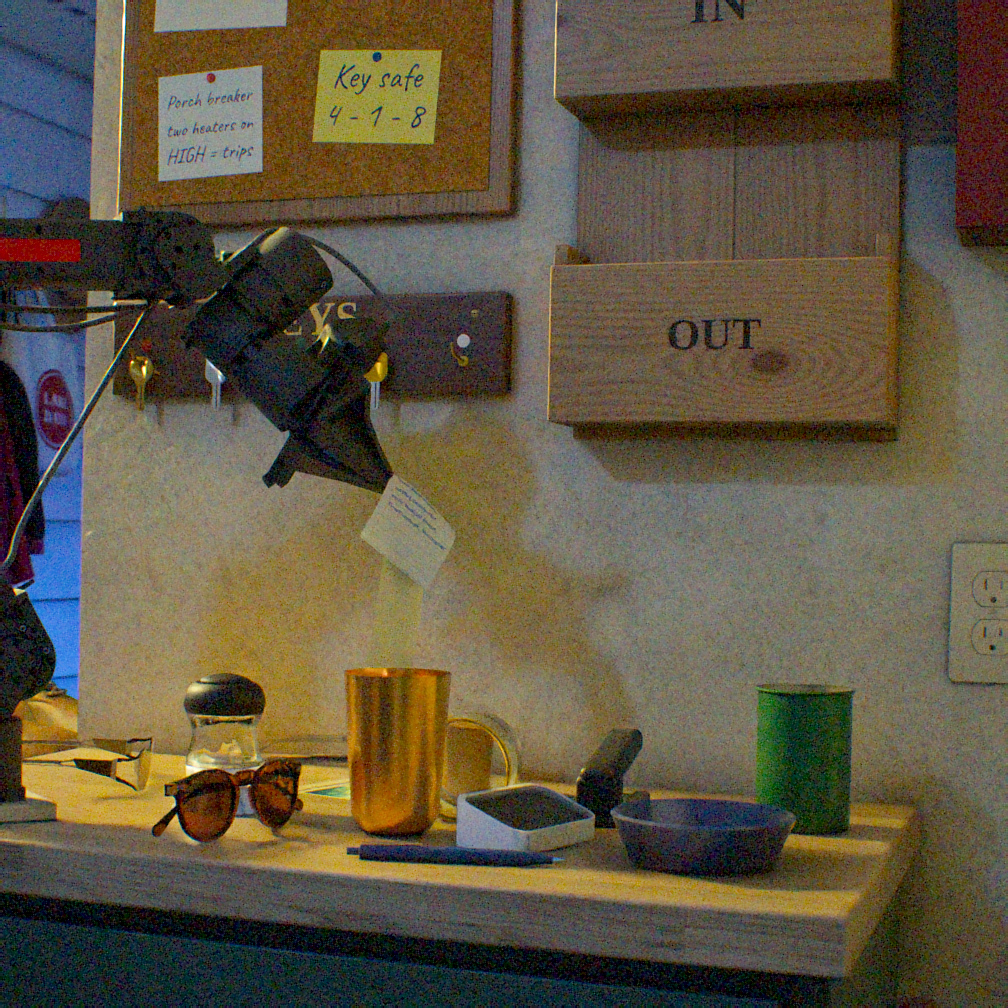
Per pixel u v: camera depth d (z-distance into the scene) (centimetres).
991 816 142.8
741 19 141.9
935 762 144.4
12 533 432.2
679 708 151.4
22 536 432.2
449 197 157.4
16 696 126.3
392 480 134.2
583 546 154.4
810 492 148.1
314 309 161.2
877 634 146.1
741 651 149.8
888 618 145.8
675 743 151.4
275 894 112.7
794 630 148.3
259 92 163.5
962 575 143.4
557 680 155.0
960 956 143.4
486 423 157.5
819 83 140.0
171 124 166.4
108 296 170.3
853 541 146.9
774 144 148.6
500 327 155.4
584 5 146.2
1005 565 142.3
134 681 168.6
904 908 144.9
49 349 456.5
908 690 145.2
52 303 477.9
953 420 144.4
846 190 146.6
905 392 145.7
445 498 158.7
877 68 138.4
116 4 170.7
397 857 115.3
